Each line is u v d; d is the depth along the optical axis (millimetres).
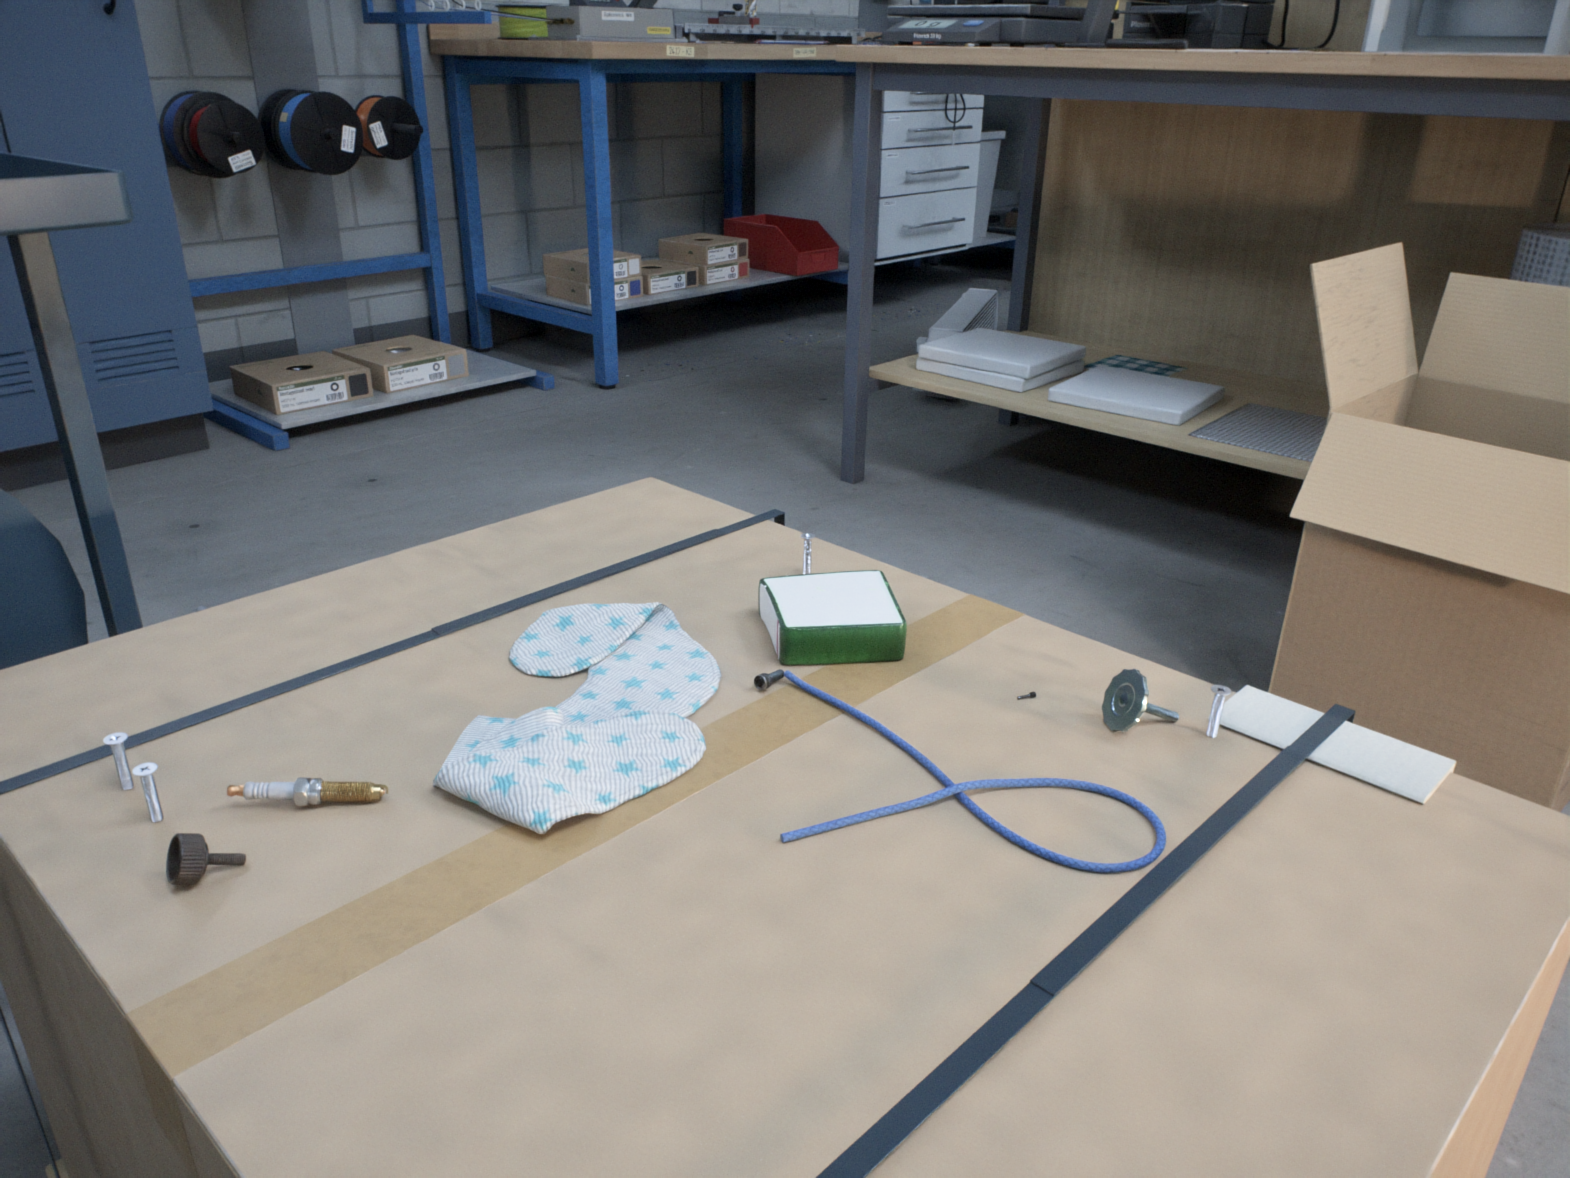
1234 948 520
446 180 3615
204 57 3025
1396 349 1695
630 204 4152
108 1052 540
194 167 2927
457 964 505
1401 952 520
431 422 3093
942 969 506
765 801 617
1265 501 2637
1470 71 1633
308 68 3215
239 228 3214
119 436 2711
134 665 740
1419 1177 415
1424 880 565
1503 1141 1090
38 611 1097
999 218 5307
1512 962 515
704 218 4422
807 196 4255
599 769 629
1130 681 681
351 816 600
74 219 924
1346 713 696
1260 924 535
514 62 3245
